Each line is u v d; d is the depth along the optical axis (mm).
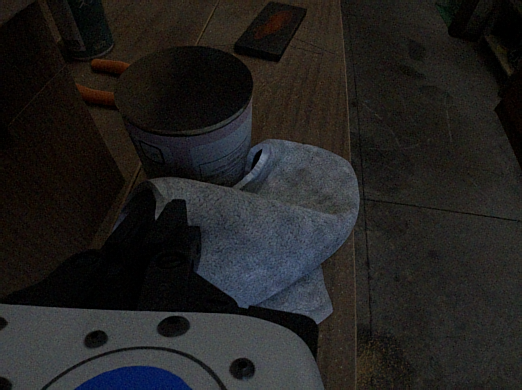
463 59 1968
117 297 95
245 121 171
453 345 975
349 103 1616
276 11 421
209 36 397
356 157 1410
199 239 126
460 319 1024
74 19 311
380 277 1101
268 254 170
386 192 1310
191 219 143
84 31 326
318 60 377
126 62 359
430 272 1119
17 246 158
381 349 965
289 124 312
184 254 94
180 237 114
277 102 329
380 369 932
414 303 1053
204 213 145
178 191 136
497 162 1450
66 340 51
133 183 267
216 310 76
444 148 1476
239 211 156
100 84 335
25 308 59
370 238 1185
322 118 319
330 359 196
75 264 90
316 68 368
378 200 1286
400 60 1886
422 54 1951
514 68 1725
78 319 57
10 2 91
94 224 231
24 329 52
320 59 379
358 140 1469
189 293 82
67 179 190
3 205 144
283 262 177
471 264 1142
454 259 1151
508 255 1169
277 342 55
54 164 175
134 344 51
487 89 1794
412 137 1503
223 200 151
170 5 445
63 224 195
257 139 298
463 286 1092
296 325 77
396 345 973
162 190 128
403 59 1895
